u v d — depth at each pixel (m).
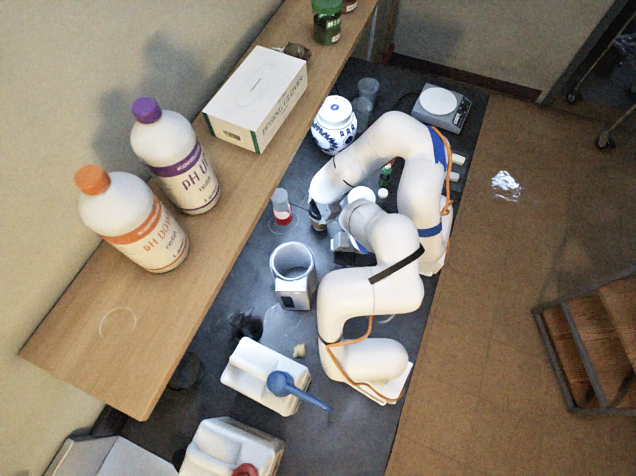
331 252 1.067
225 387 0.904
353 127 1.116
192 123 0.734
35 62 0.423
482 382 1.726
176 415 0.877
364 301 0.538
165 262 0.557
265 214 1.129
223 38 0.745
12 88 0.409
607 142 2.275
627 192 2.198
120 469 0.828
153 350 0.533
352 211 0.667
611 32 2.580
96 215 0.431
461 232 2.090
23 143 0.442
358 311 0.547
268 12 0.877
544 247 2.040
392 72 1.411
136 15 0.530
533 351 1.787
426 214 0.635
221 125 0.667
